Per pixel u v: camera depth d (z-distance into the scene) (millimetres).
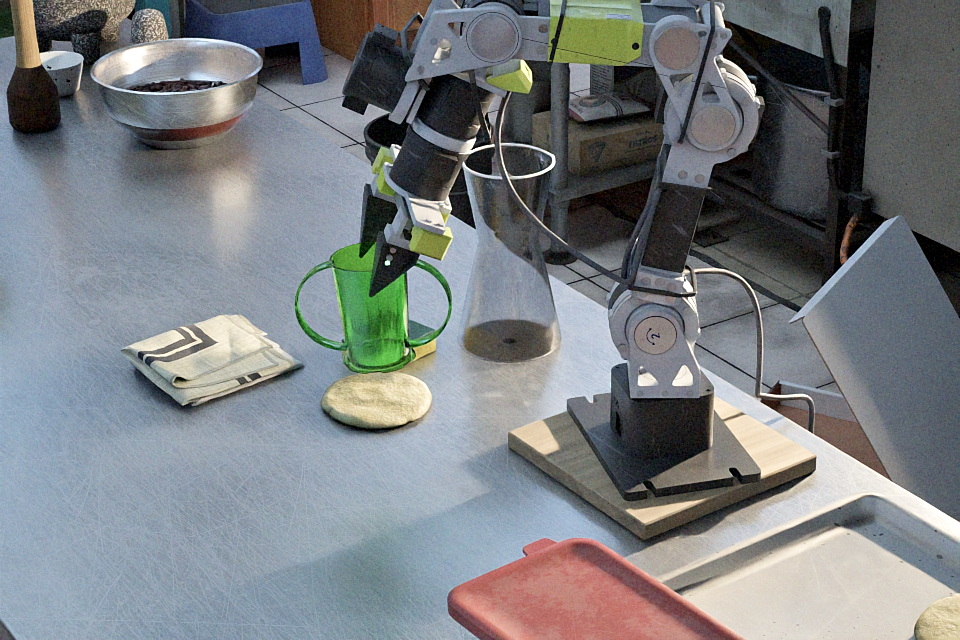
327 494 1793
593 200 4721
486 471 1826
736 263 4391
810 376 3910
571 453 1818
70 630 1609
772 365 3954
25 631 1608
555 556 1563
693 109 1650
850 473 1814
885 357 3315
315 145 2573
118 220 2361
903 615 1610
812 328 3173
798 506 1764
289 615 1623
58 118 2640
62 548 1718
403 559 1696
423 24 1698
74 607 1638
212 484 1811
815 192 4185
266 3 5423
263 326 2101
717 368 3945
